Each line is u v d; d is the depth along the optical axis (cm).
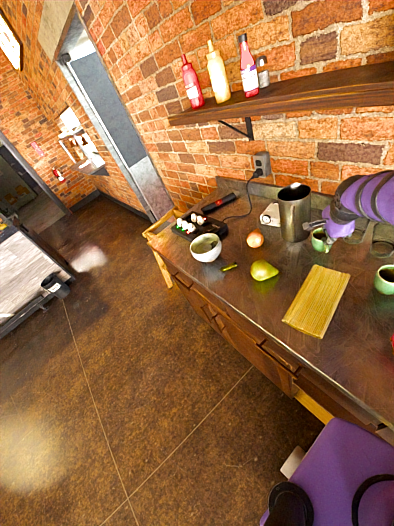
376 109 56.2
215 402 140.1
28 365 226.0
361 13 44.9
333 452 43.6
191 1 71.3
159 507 113.1
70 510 125.0
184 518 106.6
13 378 221.1
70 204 519.0
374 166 66.3
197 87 81.9
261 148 95.1
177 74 100.8
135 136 266.6
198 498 110.5
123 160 267.3
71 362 207.1
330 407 86.0
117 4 95.3
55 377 201.7
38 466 150.2
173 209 184.2
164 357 175.4
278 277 76.0
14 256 251.5
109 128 243.8
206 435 129.4
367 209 31.4
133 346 193.7
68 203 515.4
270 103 54.8
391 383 46.0
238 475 111.5
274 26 59.9
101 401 168.7
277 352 76.1
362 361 50.9
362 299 60.6
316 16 51.4
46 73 240.1
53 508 128.5
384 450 40.8
